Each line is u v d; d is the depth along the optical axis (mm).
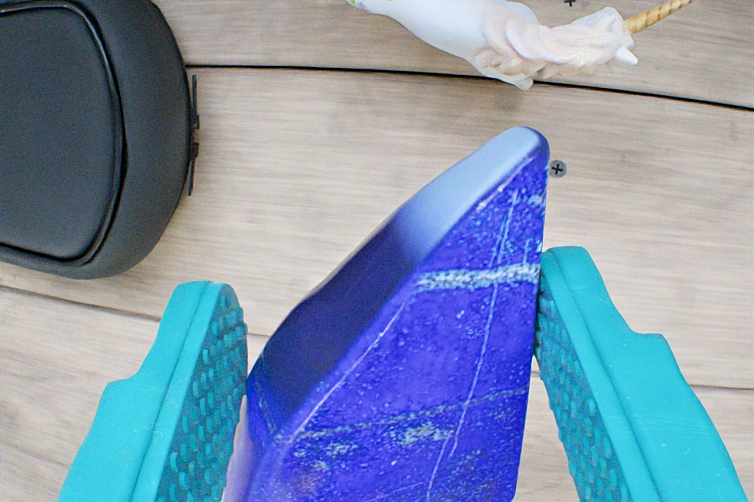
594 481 86
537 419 338
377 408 117
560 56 188
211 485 101
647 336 96
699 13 260
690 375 312
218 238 346
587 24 192
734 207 283
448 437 128
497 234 108
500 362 122
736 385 308
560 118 290
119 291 372
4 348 415
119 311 380
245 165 330
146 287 367
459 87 296
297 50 306
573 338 99
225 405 114
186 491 89
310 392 111
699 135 277
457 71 294
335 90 308
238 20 307
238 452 128
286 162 325
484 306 114
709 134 276
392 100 304
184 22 313
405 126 307
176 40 317
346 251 332
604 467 82
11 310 401
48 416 425
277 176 328
